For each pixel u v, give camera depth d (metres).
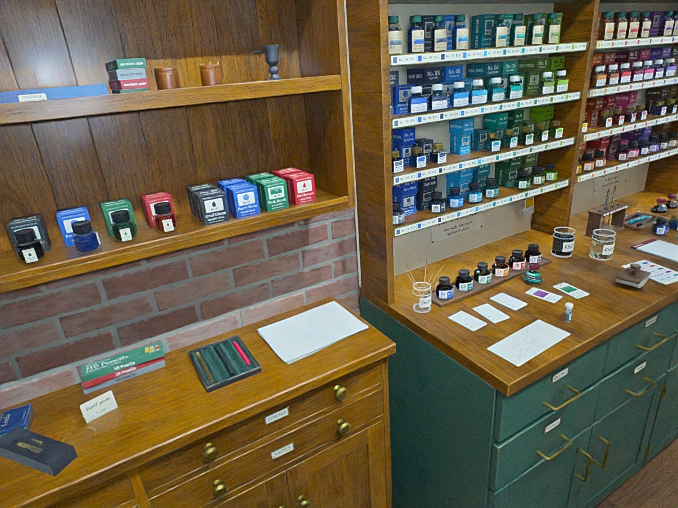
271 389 1.019
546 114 1.560
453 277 1.472
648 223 1.777
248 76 1.090
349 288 1.472
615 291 1.316
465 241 1.644
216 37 1.027
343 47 0.979
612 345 1.221
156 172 1.049
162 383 1.066
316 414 1.111
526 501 1.256
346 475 1.251
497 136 1.484
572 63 1.506
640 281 1.291
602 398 1.294
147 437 0.909
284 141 1.188
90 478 0.834
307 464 1.149
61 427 0.953
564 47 1.390
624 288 1.328
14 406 1.026
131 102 0.804
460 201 1.393
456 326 1.204
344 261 1.427
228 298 1.256
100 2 0.899
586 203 1.976
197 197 0.995
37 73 0.882
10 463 0.871
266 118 1.144
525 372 1.012
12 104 0.720
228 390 1.026
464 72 1.402
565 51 1.399
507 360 1.056
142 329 1.158
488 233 1.696
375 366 1.167
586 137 1.589
